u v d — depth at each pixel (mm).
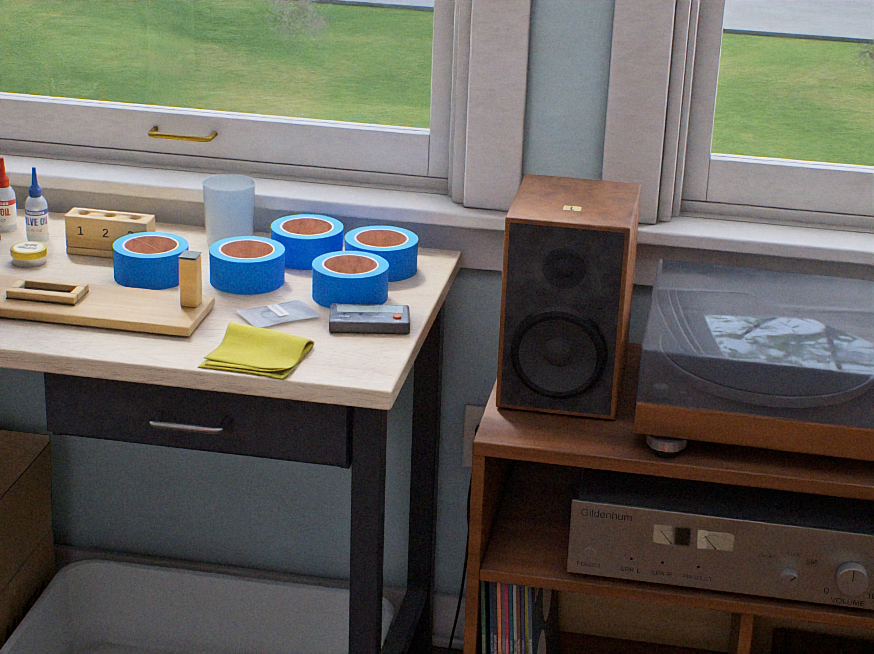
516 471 2746
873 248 2620
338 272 2559
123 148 2884
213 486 3025
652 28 2569
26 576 2856
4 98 2890
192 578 2942
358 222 2775
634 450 2378
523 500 2659
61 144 2902
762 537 2374
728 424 2325
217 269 2532
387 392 2244
